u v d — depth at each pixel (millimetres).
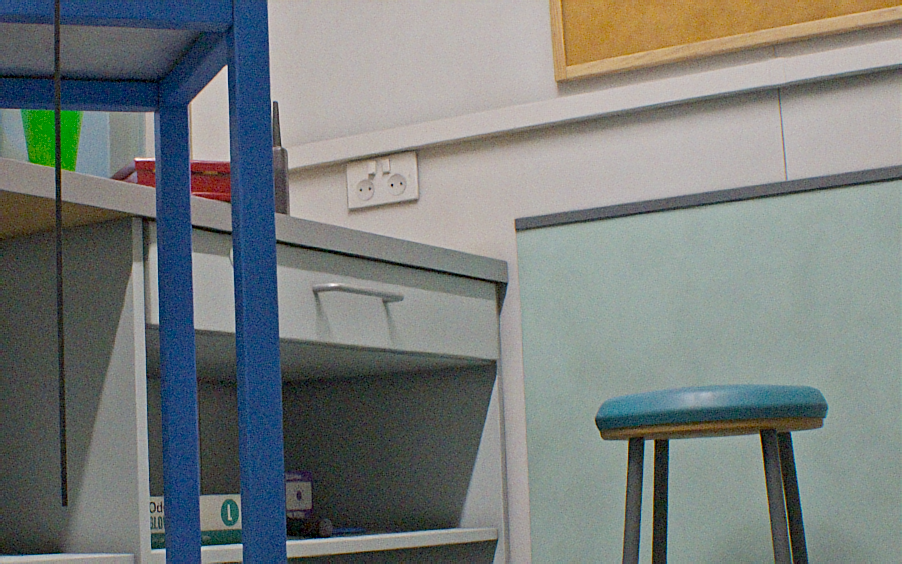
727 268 2479
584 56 2644
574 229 2646
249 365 1227
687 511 2487
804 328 2396
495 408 2688
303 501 2746
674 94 2530
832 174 2381
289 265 2229
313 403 2910
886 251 2326
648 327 2553
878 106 2351
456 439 2728
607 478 2575
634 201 2588
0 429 2095
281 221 2203
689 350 2508
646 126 2584
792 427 2049
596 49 2631
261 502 1216
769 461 2043
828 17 2392
